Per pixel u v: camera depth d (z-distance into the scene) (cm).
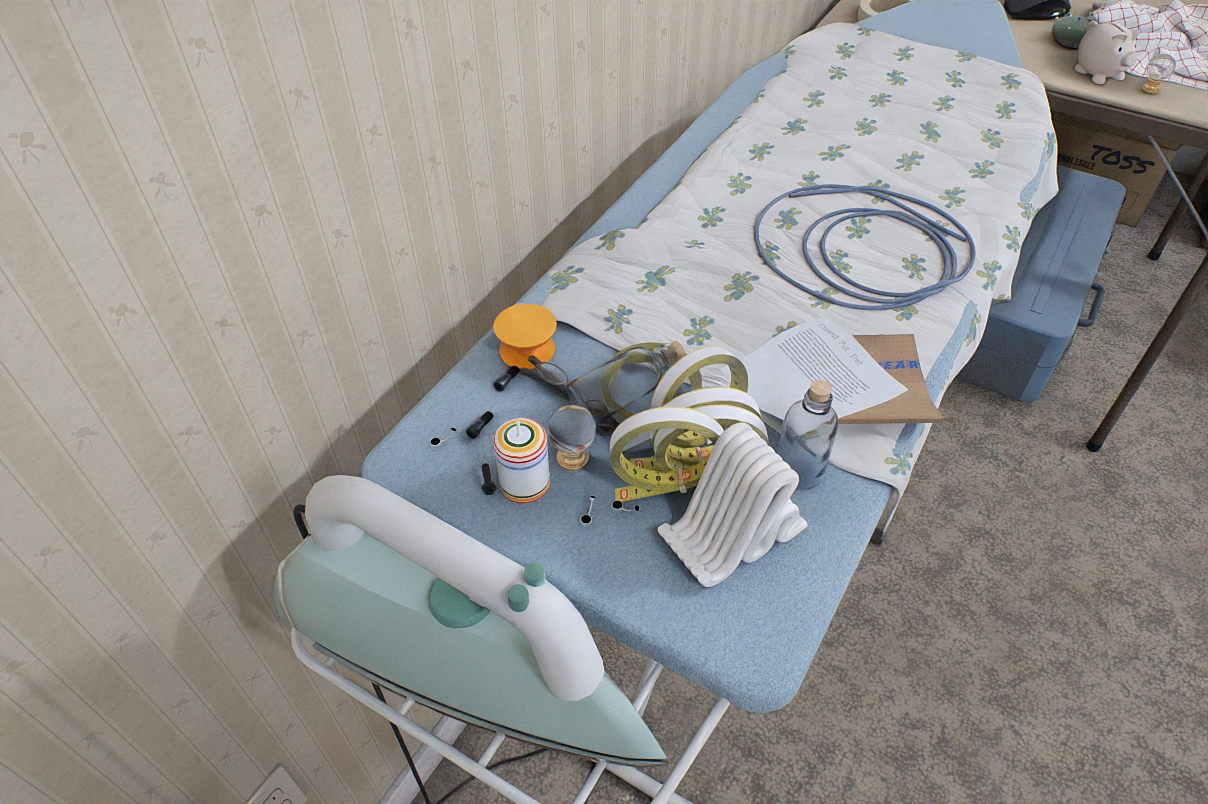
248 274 69.4
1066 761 141.9
